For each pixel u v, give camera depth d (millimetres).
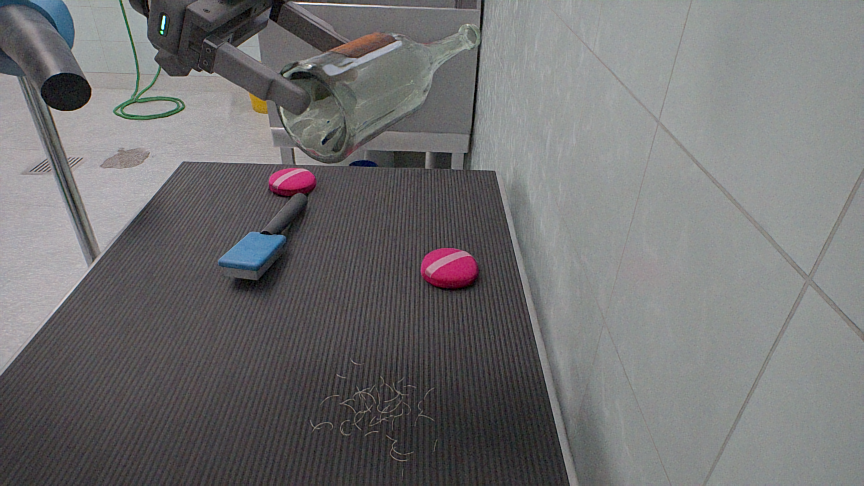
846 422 234
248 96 3658
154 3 406
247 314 679
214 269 751
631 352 468
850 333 233
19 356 606
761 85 298
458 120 1838
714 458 336
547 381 614
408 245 820
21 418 539
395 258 791
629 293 475
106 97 3531
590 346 576
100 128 3120
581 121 628
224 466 505
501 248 824
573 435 629
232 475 498
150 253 776
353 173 1009
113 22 3445
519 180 1002
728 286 325
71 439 522
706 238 351
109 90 3641
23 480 486
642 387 443
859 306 229
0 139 2943
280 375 599
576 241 636
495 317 694
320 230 844
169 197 908
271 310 687
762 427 290
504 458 525
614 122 522
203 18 404
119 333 642
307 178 940
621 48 508
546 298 775
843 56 241
